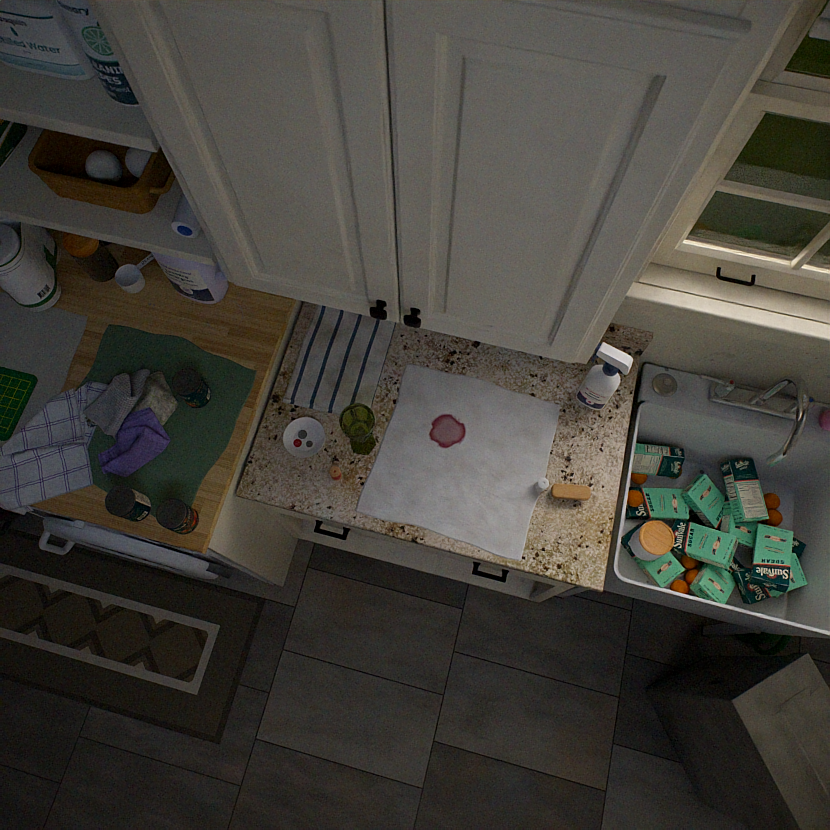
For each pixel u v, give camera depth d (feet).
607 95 2.223
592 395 5.508
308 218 3.348
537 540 5.364
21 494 5.248
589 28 2.014
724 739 6.060
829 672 7.810
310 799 7.430
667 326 5.485
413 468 5.574
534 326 3.759
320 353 5.918
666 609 8.068
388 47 2.285
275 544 7.344
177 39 2.483
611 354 4.960
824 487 6.226
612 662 7.873
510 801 7.401
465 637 7.985
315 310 6.056
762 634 7.472
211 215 3.550
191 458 5.356
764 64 3.187
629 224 2.770
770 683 5.703
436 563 7.845
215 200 3.408
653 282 5.009
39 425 5.439
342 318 6.032
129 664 7.900
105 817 7.393
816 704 5.733
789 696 5.701
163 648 7.956
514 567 5.300
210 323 5.764
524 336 3.922
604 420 5.699
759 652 7.521
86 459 5.356
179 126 2.938
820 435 5.838
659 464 6.457
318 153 2.872
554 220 2.877
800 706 5.681
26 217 4.432
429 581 8.209
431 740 7.615
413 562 7.852
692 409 5.934
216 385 5.568
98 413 5.416
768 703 5.614
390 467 5.579
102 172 4.284
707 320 5.160
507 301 3.587
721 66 2.017
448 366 5.884
